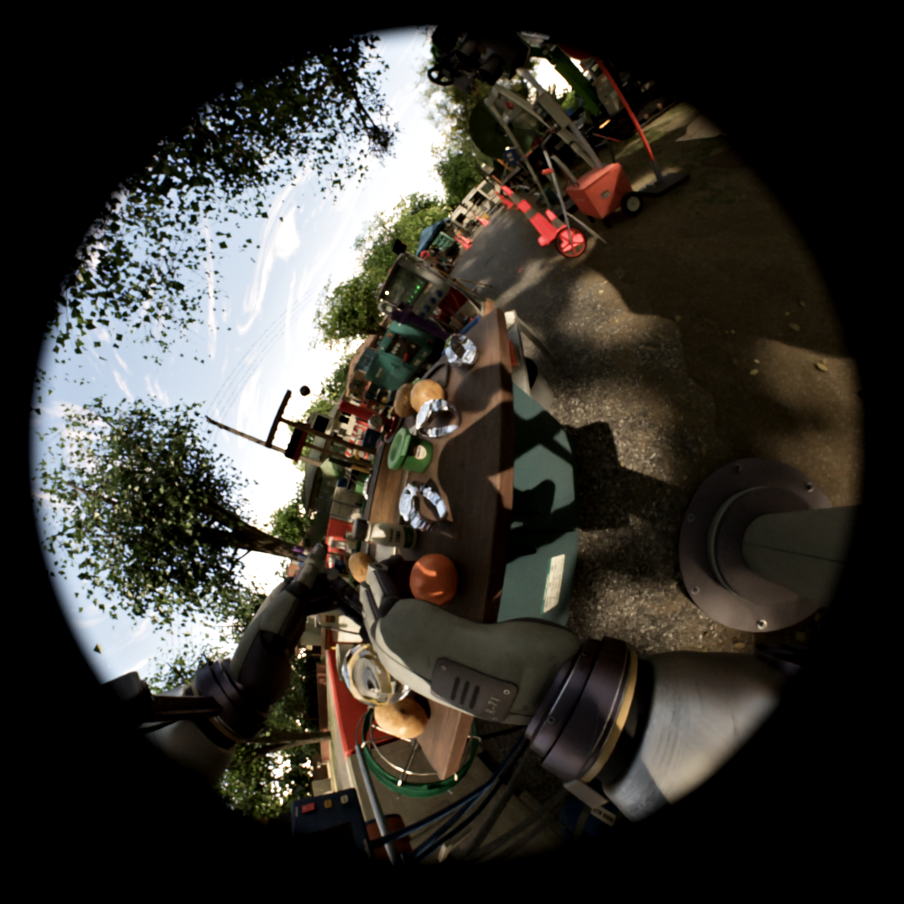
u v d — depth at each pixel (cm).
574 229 79.6
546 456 57.9
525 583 40.0
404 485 42.3
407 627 7.1
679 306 38.8
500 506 20.8
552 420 67.7
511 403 27.0
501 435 23.8
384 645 6.9
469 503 24.3
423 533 31.0
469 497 24.7
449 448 32.9
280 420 69.2
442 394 37.0
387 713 10.7
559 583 49.7
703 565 20.9
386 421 70.8
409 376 327.2
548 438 61.7
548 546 48.9
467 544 22.0
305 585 11.9
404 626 7.2
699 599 17.3
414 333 256.3
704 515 26.0
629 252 59.1
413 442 35.2
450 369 44.0
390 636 7.0
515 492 44.5
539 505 49.7
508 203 378.8
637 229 48.7
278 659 5.9
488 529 20.2
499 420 24.7
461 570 21.0
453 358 32.7
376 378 335.6
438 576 18.4
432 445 38.3
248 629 6.0
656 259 43.7
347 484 402.2
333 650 111.1
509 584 36.8
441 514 28.2
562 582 51.1
